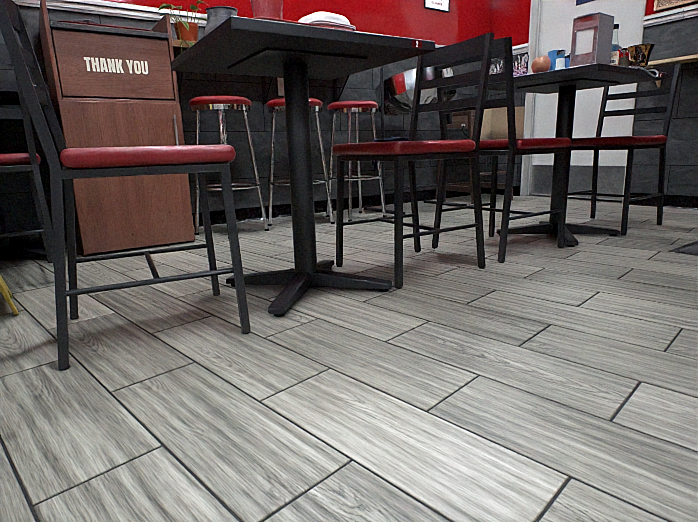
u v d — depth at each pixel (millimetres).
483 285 1561
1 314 1416
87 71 2081
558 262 1830
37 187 1702
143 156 1016
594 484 641
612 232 2282
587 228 2298
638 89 3248
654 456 694
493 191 2307
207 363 1045
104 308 1443
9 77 2342
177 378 979
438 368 989
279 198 3290
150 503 631
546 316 1265
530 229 2345
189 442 761
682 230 2391
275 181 2936
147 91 2230
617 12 3358
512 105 1730
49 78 2273
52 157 953
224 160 1101
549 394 873
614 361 996
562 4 3678
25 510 625
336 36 1156
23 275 1880
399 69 3670
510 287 1530
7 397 922
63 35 2009
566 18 3669
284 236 2559
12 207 2444
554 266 1772
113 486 665
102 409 868
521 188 4138
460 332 1175
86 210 2157
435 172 4081
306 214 1497
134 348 1138
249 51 1253
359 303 1418
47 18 1967
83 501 638
